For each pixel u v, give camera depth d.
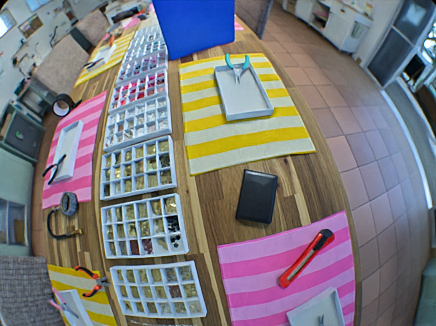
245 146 0.366
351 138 1.173
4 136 0.700
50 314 0.188
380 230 0.895
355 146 1.147
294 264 0.273
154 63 0.475
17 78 0.820
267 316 0.247
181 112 0.412
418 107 1.340
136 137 0.370
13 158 0.881
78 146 0.408
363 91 1.375
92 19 0.613
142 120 0.399
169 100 0.430
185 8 0.326
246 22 0.635
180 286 0.263
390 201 0.957
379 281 0.740
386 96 1.363
